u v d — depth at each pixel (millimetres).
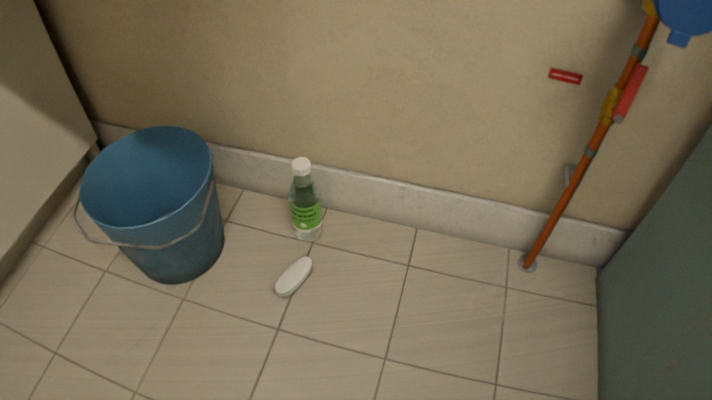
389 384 716
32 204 842
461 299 818
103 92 920
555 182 738
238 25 691
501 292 824
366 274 861
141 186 883
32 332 770
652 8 420
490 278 846
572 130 648
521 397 688
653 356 538
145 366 737
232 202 988
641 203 705
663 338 526
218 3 667
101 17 752
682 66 504
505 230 851
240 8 664
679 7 351
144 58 806
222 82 798
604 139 639
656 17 422
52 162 877
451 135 736
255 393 709
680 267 527
